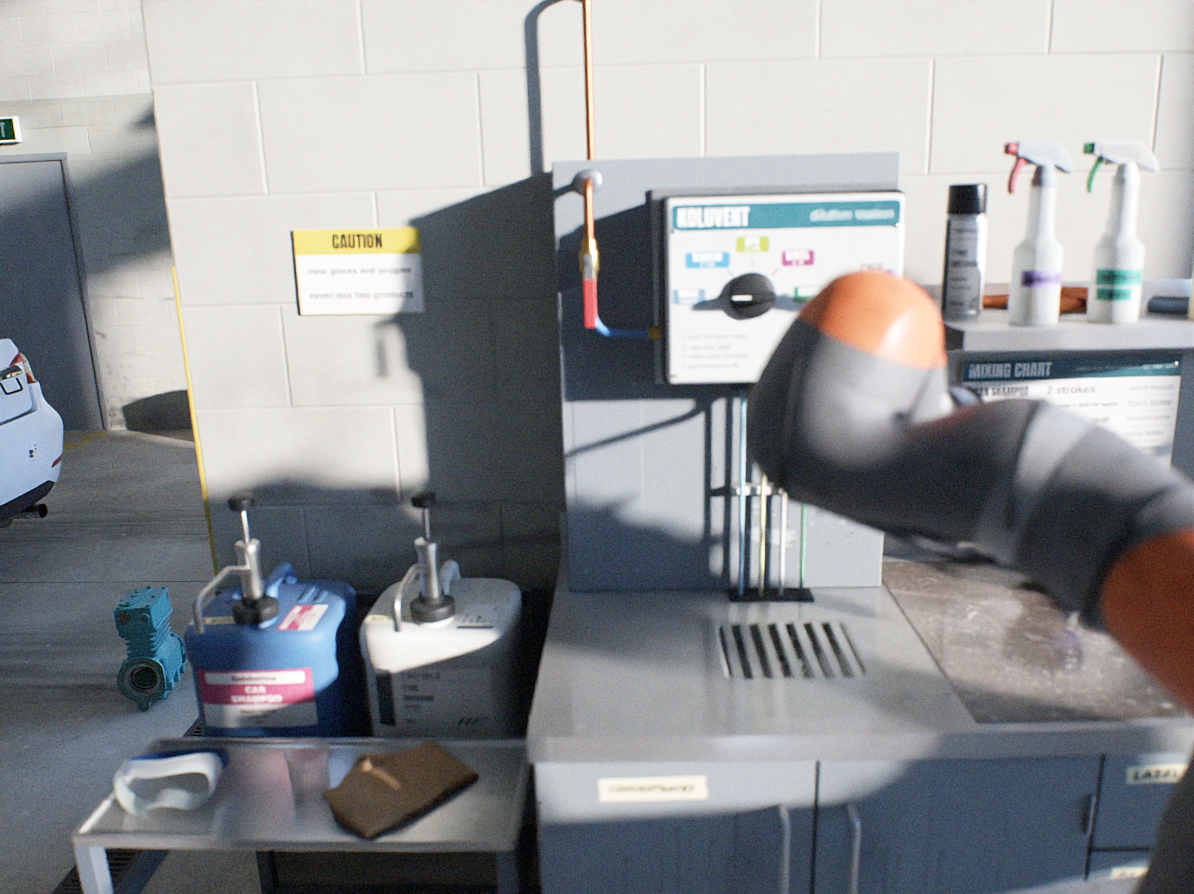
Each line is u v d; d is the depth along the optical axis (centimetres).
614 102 164.9
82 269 684.4
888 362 79.4
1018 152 129.0
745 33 161.3
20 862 232.2
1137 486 65.6
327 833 135.3
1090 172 131.5
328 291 174.4
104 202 673.0
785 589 166.8
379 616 162.7
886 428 78.3
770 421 82.6
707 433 161.1
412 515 185.9
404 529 186.8
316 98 166.2
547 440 181.2
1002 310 153.3
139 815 140.1
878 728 122.7
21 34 644.4
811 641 154.1
